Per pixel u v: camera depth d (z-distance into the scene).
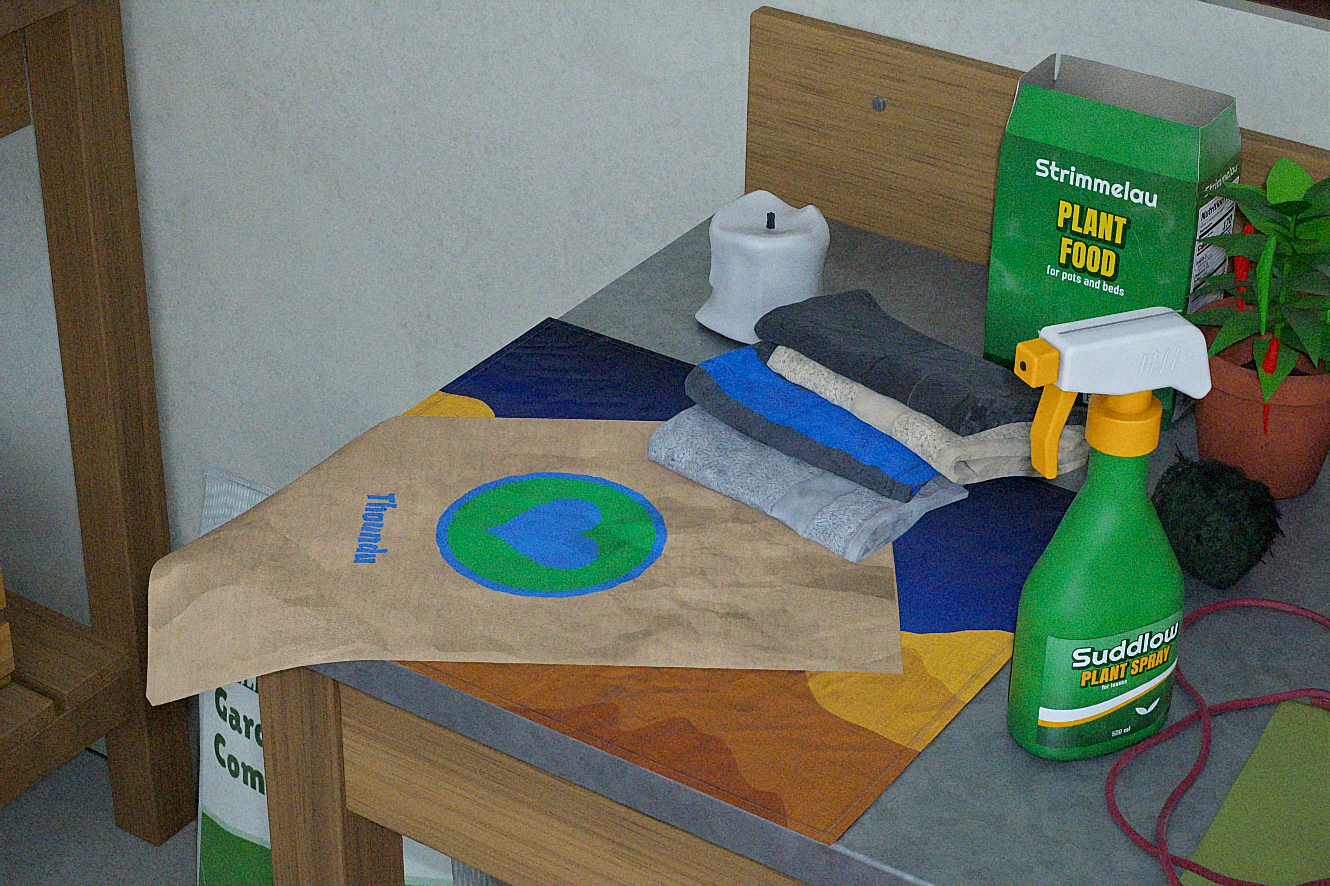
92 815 2.474
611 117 1.858
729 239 1.579
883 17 1.696
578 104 1.870
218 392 2.225
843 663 1.323
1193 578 1.399
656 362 1.588
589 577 1.387
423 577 1.385
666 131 1.836
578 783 1.287
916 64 1.674
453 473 1.474
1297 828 1.219
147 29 2.085
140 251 2.166
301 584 1.375
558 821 1.362
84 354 2.183
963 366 1.475
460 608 1.361
